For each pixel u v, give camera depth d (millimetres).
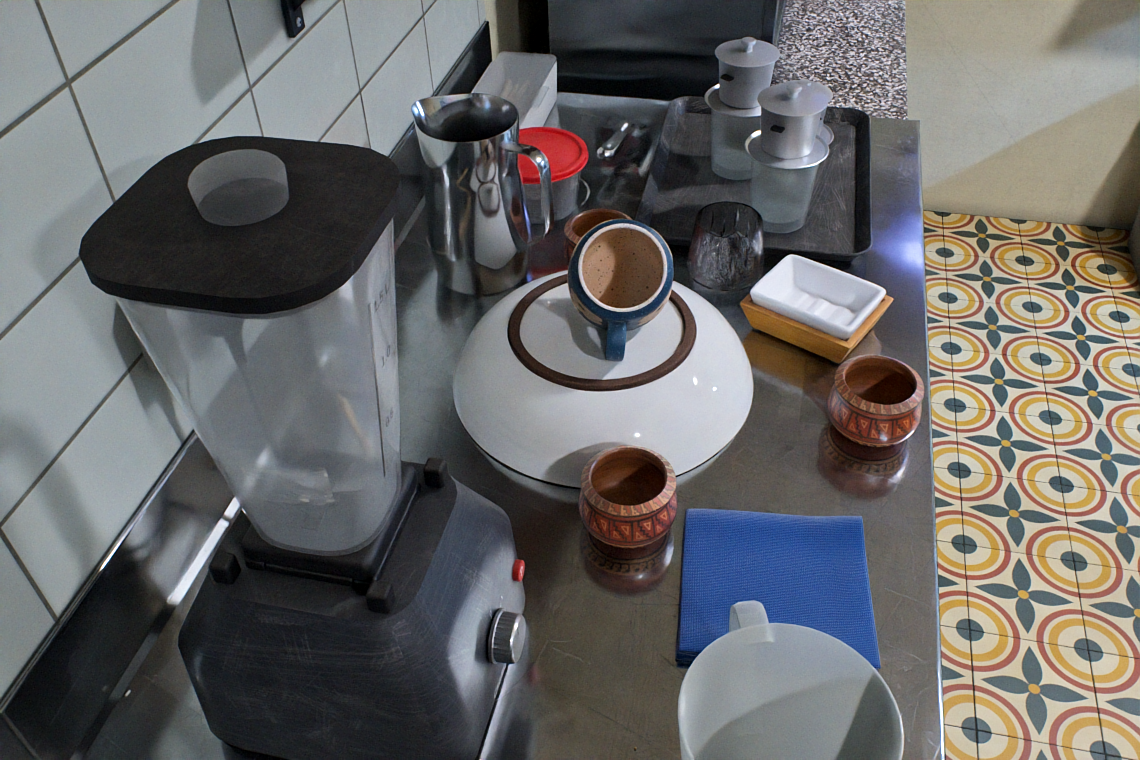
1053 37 2452
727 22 1432
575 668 770
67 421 680
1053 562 1929
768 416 966
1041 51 2480
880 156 1315
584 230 1155
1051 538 1972
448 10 1281
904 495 887
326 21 965
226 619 636
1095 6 2385
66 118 641
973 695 1730
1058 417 2216
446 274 1113
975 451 2149
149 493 782
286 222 483
